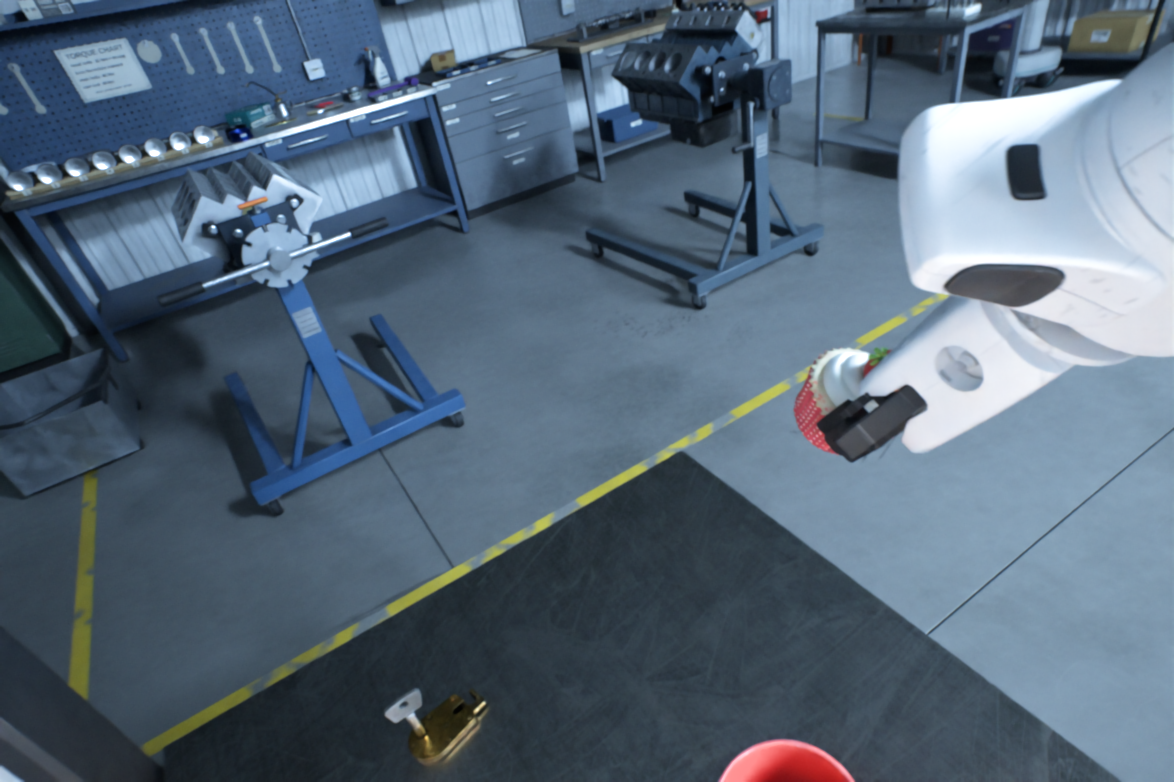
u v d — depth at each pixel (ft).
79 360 10.173
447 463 8.171
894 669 2.121
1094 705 4.738
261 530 7.717
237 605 6.828
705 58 9.141
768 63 8.562
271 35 13.075
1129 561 5.603
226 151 11.484
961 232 0.698
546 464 7.855
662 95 9.956
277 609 6.697
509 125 14.642
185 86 12.694
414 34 14.509
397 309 12.006
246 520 7.907
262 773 2.181
